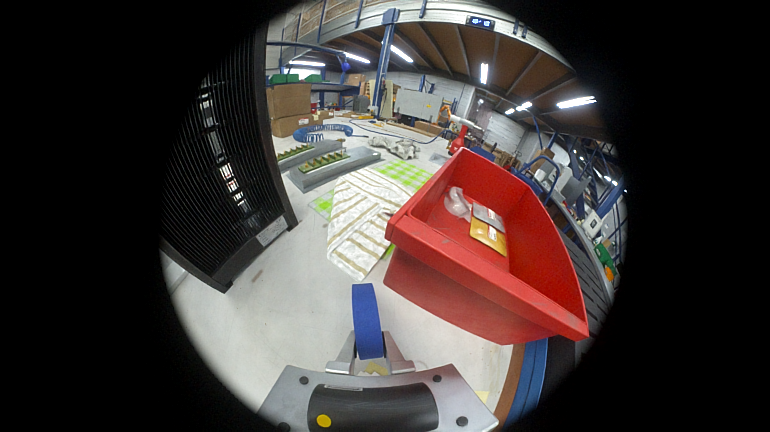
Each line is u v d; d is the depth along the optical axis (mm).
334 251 251
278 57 1821
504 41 643
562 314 55
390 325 183
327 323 165
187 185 52
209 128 59
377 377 57
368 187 416
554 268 142
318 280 210
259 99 91
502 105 4036
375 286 225
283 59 1858
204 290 102
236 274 160
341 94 2540
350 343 101
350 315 183
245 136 117
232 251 146
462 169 462
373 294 134
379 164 562
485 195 462
